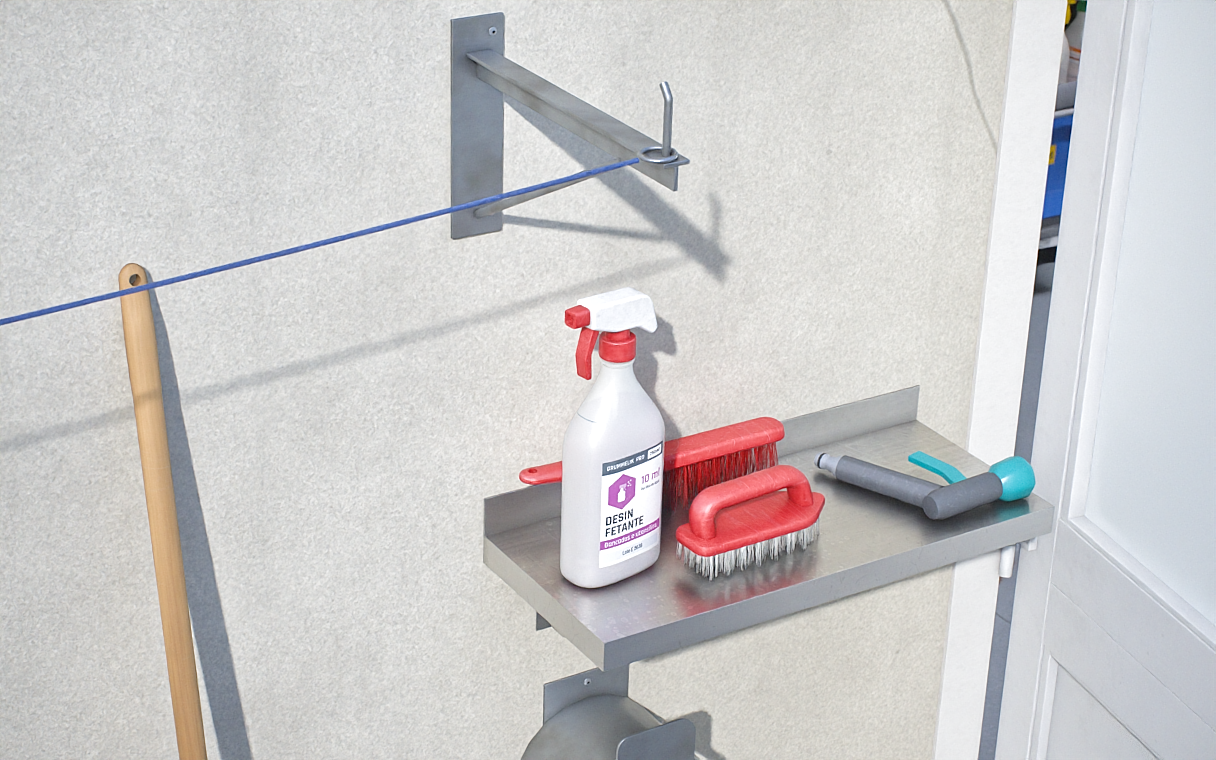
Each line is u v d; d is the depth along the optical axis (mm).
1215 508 2243
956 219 2337
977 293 2394
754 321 2244
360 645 2138
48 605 1942
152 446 1886
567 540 2066
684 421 2245
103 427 1904
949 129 2283
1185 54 2189
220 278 1909
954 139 2292
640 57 2049
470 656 2215
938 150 2286
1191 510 2281
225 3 1816
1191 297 2233
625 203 2104
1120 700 2408
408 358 2041
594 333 1981
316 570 2077
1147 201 2281
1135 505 2374
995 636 4297
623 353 2003
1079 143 2337
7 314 1819
